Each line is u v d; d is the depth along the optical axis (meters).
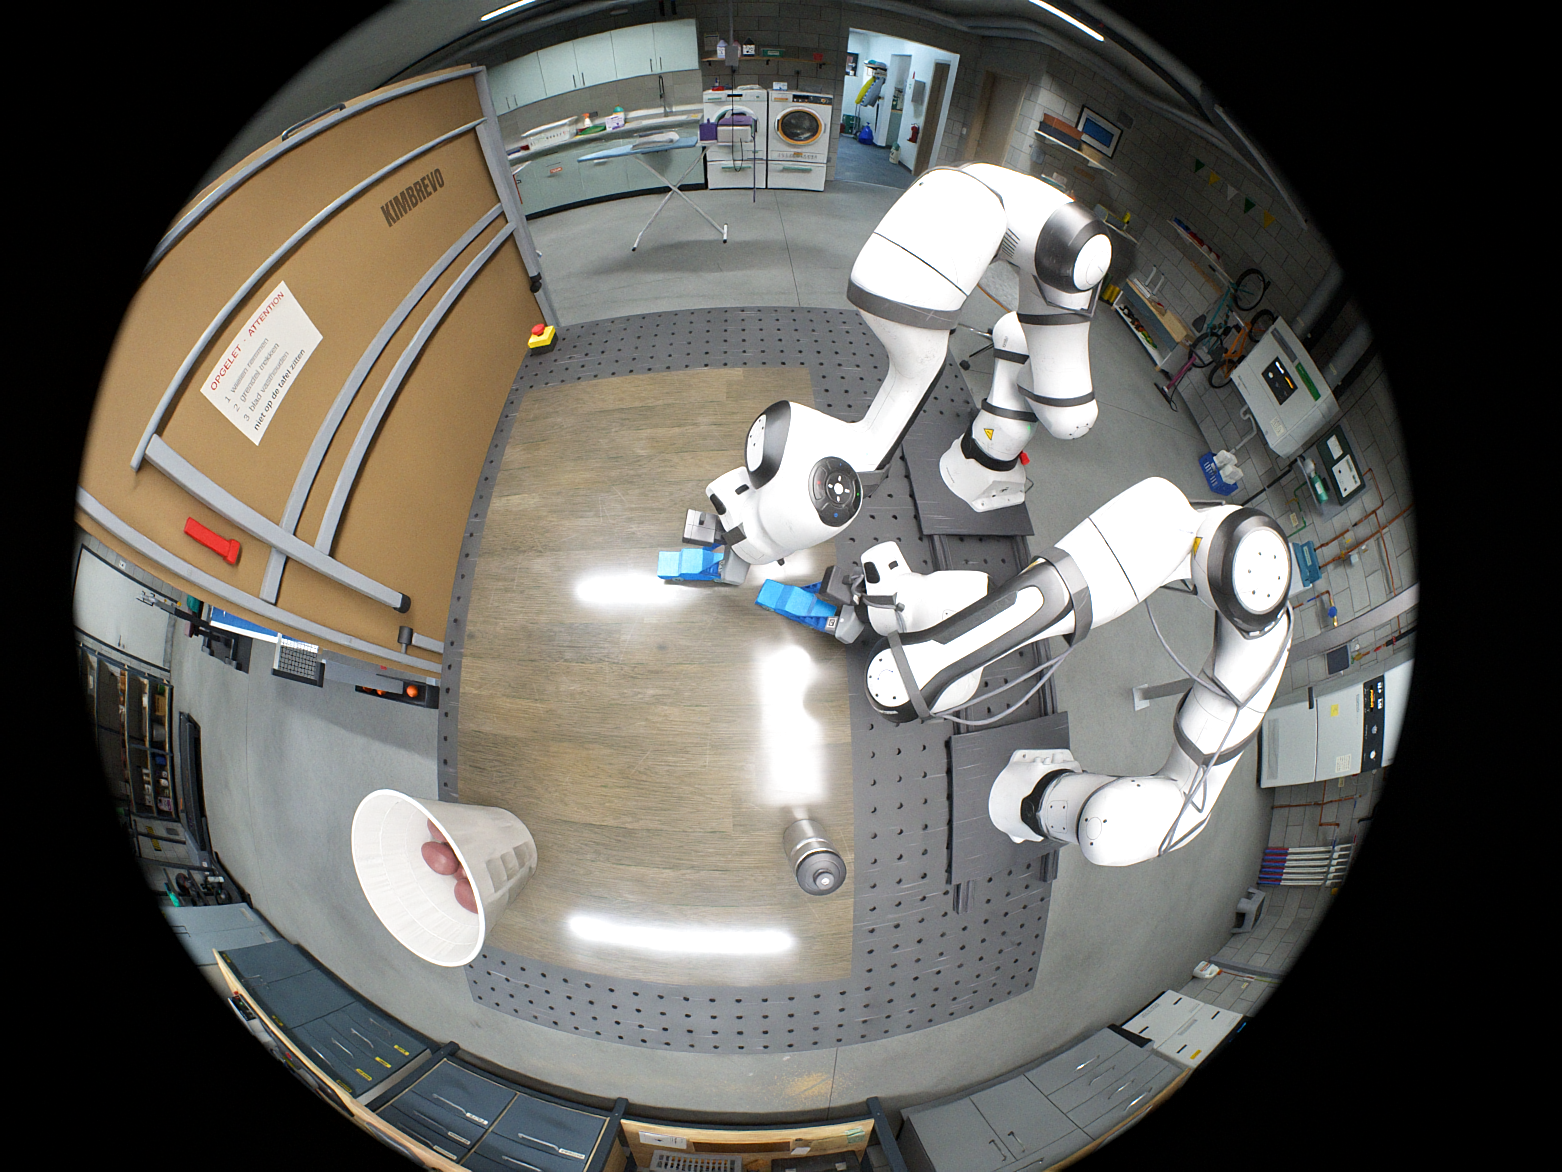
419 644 0.780
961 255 0.244
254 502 0.319
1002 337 0.521
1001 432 0.612
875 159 3.895
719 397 0.931
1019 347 0.492
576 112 2.123
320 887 0.918
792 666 0.717
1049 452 1.784
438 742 0.656
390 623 0.712
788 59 1.616
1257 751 1.048
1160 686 1.175
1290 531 1.091
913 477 0.811
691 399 0.930
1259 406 1.062
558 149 2.264
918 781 0.640
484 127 0.497
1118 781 0.312
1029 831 0.488
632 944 0.530
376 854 0.366
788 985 0.499
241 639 1.401
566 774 0.647
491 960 0.483
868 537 0.803
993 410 0.603
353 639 0.556
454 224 0.658
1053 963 0.890
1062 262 0.214
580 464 0.871
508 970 0.479
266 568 0.354
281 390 0.332
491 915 0.354
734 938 0.540
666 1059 0.824
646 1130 0.494
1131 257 2.123
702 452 0.874
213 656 1.321
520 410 0.942
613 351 1.009
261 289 0.196
